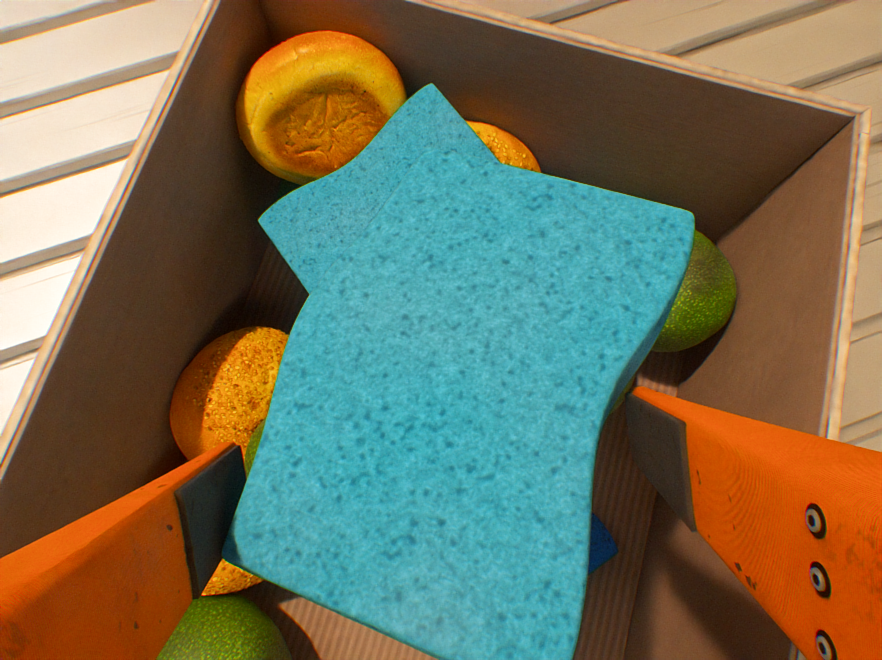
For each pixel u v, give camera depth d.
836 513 0.071
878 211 0.413
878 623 0.066
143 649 0.096
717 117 0.282
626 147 0.322
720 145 0.300
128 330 0.269
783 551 0.084
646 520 0.360
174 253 0.288
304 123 0.303
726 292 0.311
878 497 0.068
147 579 0.100
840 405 0.231
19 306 0.386
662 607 0.313
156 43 0.430
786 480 0.082
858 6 0.448
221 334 0.362
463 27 0.273
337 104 0.300
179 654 0.281
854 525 0.068
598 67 0.273
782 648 0.217
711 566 0.278
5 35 0.434
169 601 0.106
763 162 0.303
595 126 0.313
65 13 0.434
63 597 0.080
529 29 0.266
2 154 0.409
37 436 0.232
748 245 0.333
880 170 0.419
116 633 0.090
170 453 0.340
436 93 0.303
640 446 0.140
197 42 0.261
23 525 0.238
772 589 0.089
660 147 0.314
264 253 0.392
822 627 0.077
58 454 0.247
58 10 0.434
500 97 0.312
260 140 0.302
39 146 0.411
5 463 0.221
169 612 0.106
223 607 0.300
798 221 0.286
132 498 0.108
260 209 0.367
